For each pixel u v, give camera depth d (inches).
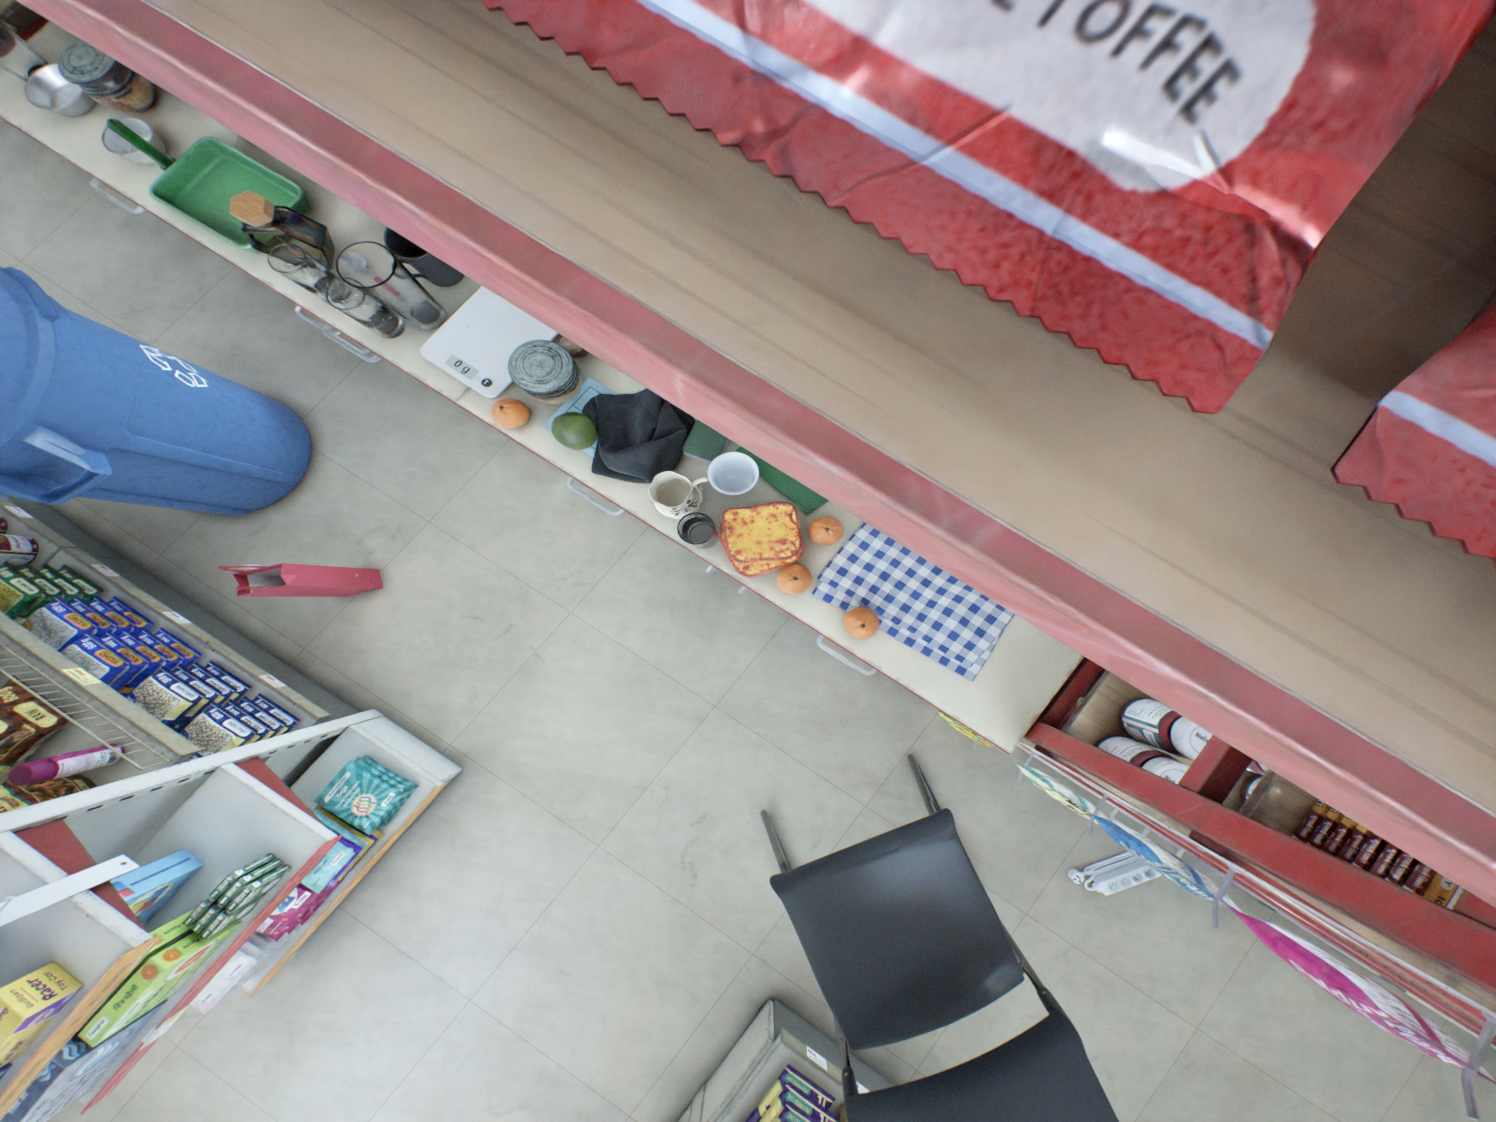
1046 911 65.11
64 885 33.73
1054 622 3.84
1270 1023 63.80
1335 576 3.48
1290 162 2.63
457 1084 62.47
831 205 2.92
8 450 44.89
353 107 3.85
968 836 66.08
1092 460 3.56
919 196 2.93
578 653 68.53
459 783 66.49
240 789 47.65
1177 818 22.48
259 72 3.90
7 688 46.34
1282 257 2.77
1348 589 3.47
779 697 67.99
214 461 59.24
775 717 67.68
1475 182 3.83
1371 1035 63.71
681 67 3.00
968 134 2.86
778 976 64.02
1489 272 3.75
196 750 47.98
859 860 48.67
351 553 69.96
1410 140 3.87
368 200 4.22
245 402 63.30
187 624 62.54
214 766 47.54
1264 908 65.35
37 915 33.25
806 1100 53.44
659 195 3.78
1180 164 2.70
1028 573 3.49
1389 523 3.52
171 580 69.39
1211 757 23.33
